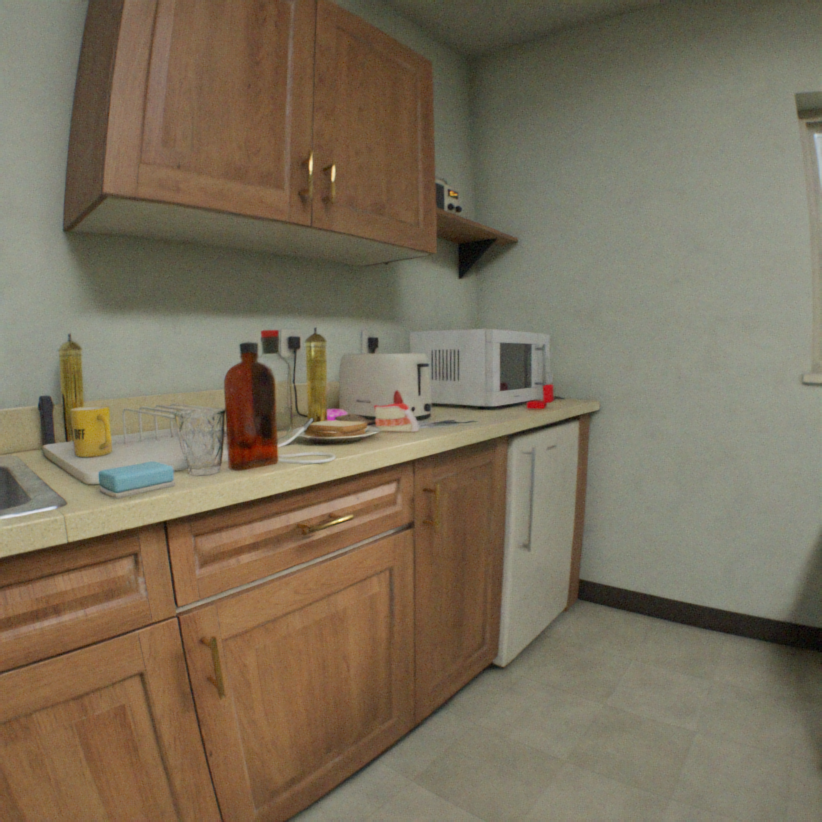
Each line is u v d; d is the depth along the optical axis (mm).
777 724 1189
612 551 2070
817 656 1473
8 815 511
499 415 1560
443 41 2053
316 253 1552
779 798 918
